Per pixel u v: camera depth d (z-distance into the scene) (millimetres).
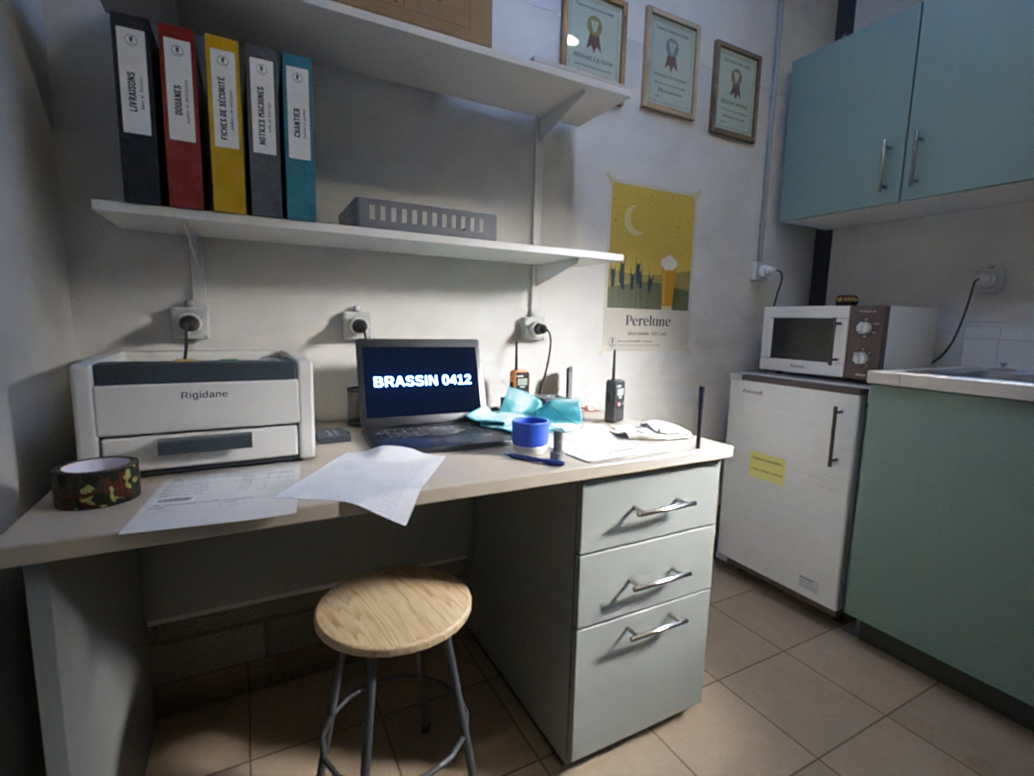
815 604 1768
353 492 832
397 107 1382
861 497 1608
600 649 1134
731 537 2072
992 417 1315
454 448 1105
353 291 1390
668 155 1840
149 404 861
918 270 1946
